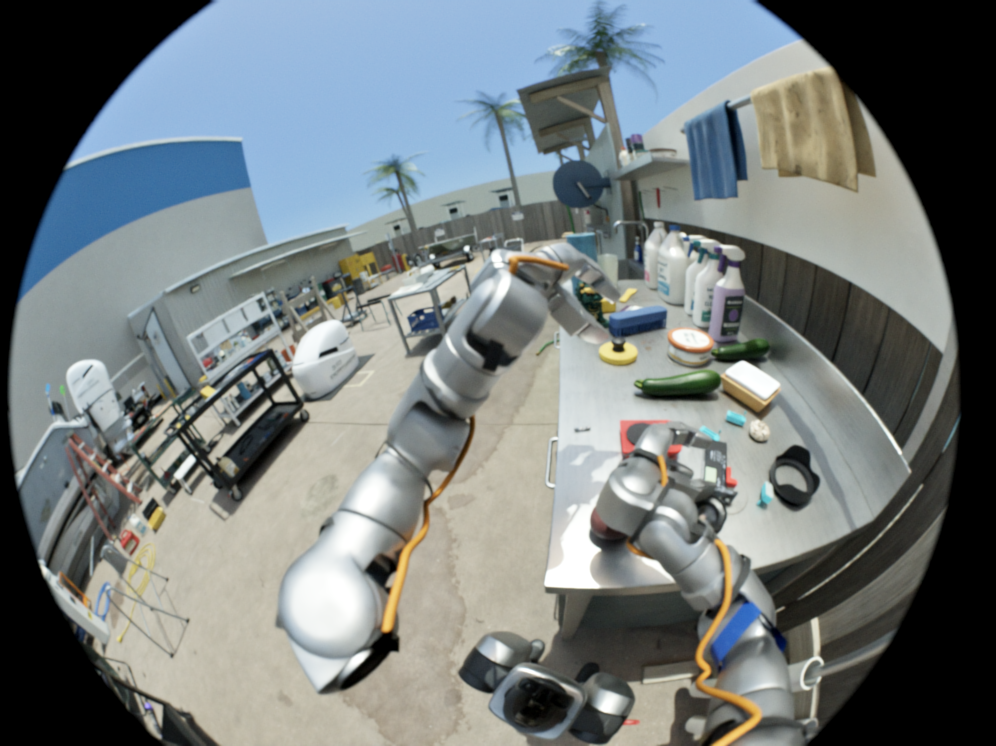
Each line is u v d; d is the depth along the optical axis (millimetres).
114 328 5323
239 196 11724
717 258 586
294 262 9341
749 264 677
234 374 1930
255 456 1955
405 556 169
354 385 3027
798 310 463
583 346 765
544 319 193
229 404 2880
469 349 201
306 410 2618
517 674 282
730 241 763
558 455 470
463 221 11096
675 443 306
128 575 823
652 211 1234
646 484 218
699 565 160
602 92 1116
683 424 319
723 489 295
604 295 335
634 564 283
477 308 190
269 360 3808
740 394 428
